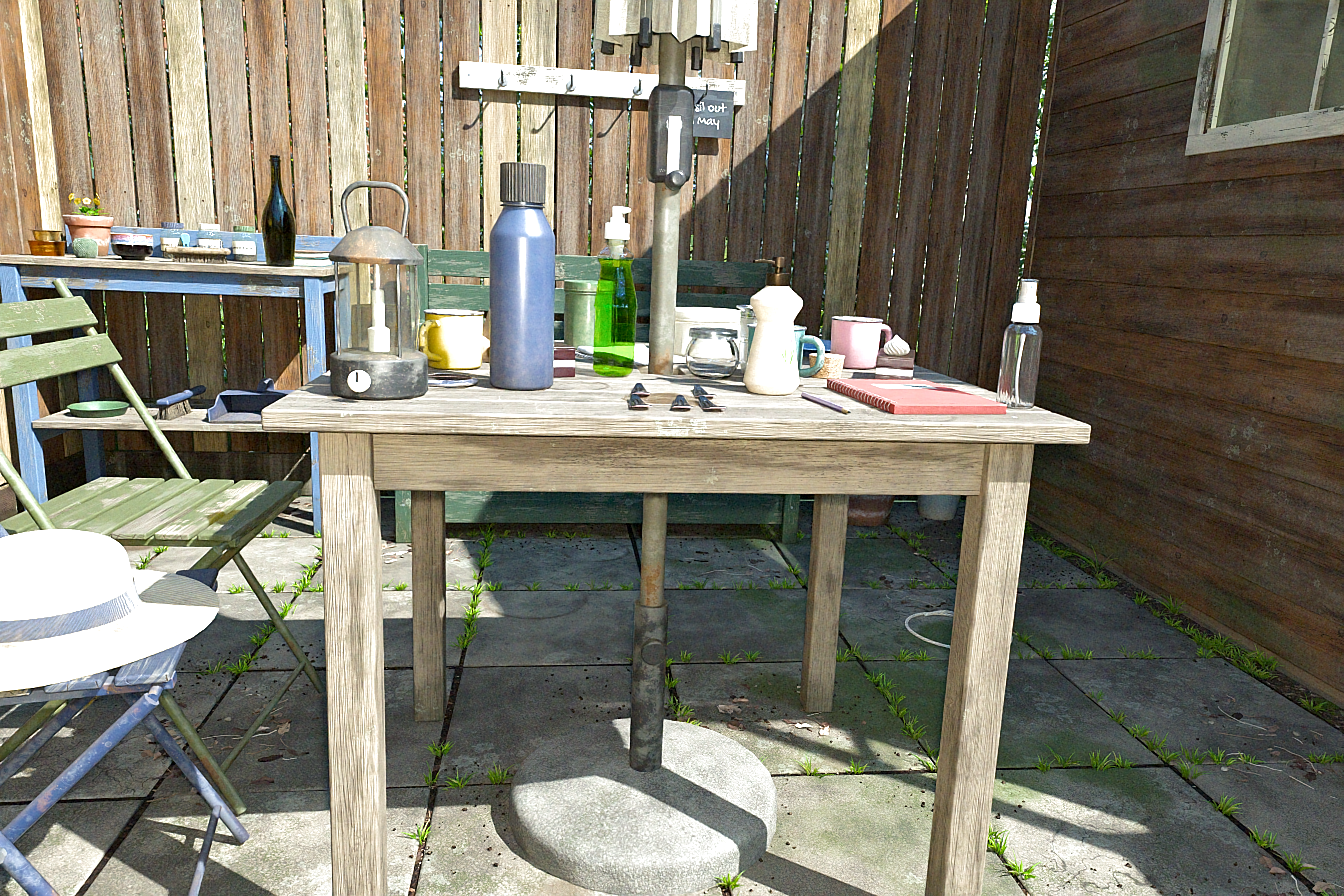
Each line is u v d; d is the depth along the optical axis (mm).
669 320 1404
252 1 3004
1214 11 2499
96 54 2984
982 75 3330
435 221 3209
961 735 1216
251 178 3114
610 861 1374
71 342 1651
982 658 1196
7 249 2768
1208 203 2517
